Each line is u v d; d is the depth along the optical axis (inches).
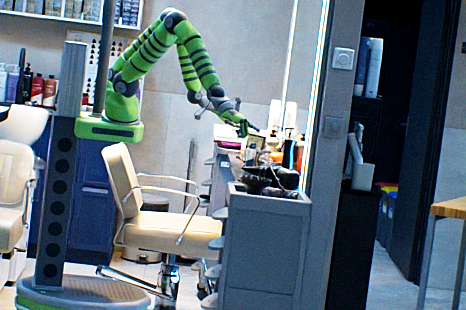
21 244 272.01
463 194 329.14
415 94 361.51
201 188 326.45
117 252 325.99
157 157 325.33
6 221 234.67
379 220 402.35
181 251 242.59
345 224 209.33
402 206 360.06
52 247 222.31
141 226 242.42
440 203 180.98
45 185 223.36
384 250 386.09
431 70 339.30
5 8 311.16
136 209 242.91
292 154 214.75
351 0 205.34
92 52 320.77
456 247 330.30
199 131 325.14
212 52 323.89
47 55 322.00
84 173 300.55
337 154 207.46
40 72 322.31
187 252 242.67
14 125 265.91
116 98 215.86
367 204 209.17
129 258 315.67
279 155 224.73
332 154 207.43
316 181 207.73
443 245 330.13
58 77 322.59
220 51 323.94
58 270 222.92
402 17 447.09
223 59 324.15
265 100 325.47
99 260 304.46
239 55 324.21
